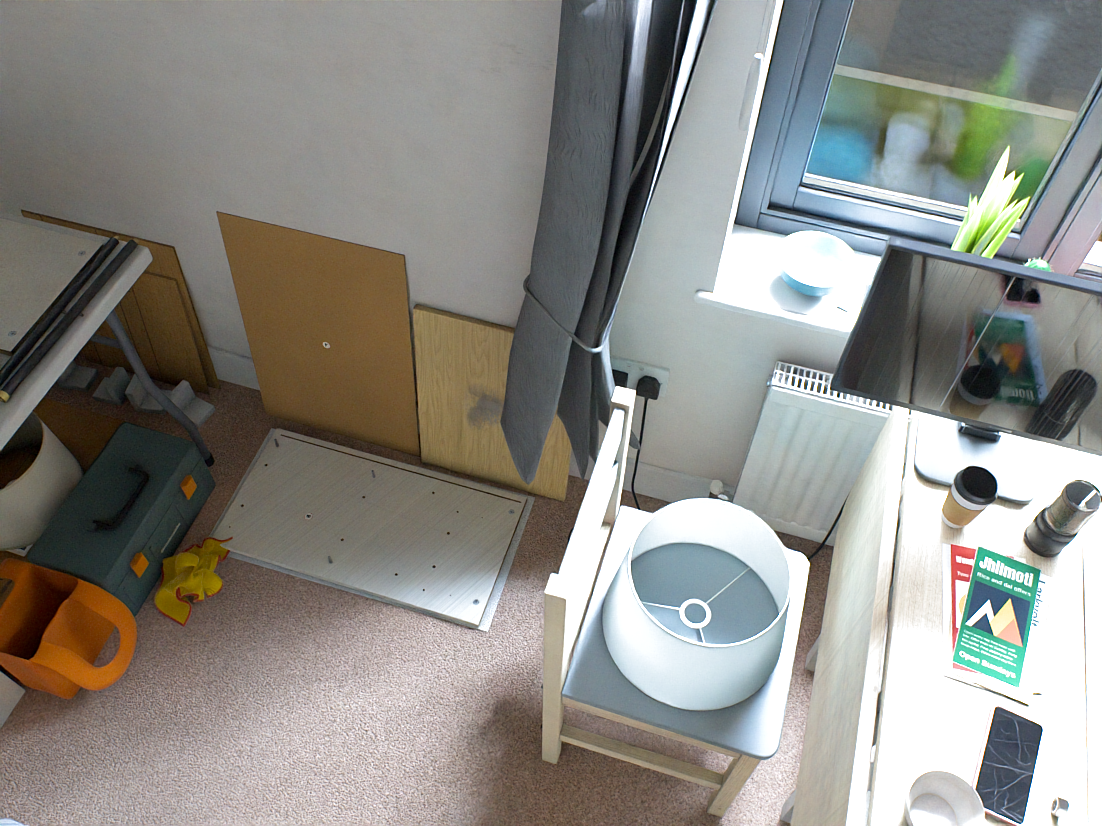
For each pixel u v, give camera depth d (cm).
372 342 217.8
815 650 202.3
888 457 159.9
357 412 238.2
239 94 174.6
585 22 128.6
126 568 206.7
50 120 196.9
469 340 207.4
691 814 191.3
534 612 217.9
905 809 117.4
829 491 198.5
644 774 196.1
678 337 190.0
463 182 174.9
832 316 173.6
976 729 127.6
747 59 138.0
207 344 248.6
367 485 235.8
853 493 185.6
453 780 194.9
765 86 162.5
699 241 168.5
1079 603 139.1
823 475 194.6
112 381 246.5
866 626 142.6
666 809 191.9
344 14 153.5
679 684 153.8
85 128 195.5
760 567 171.5
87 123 194.0
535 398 185.9
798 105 165.3
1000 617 137.0
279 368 235.4
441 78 157.7
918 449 154.2
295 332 223.7
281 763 196.4
